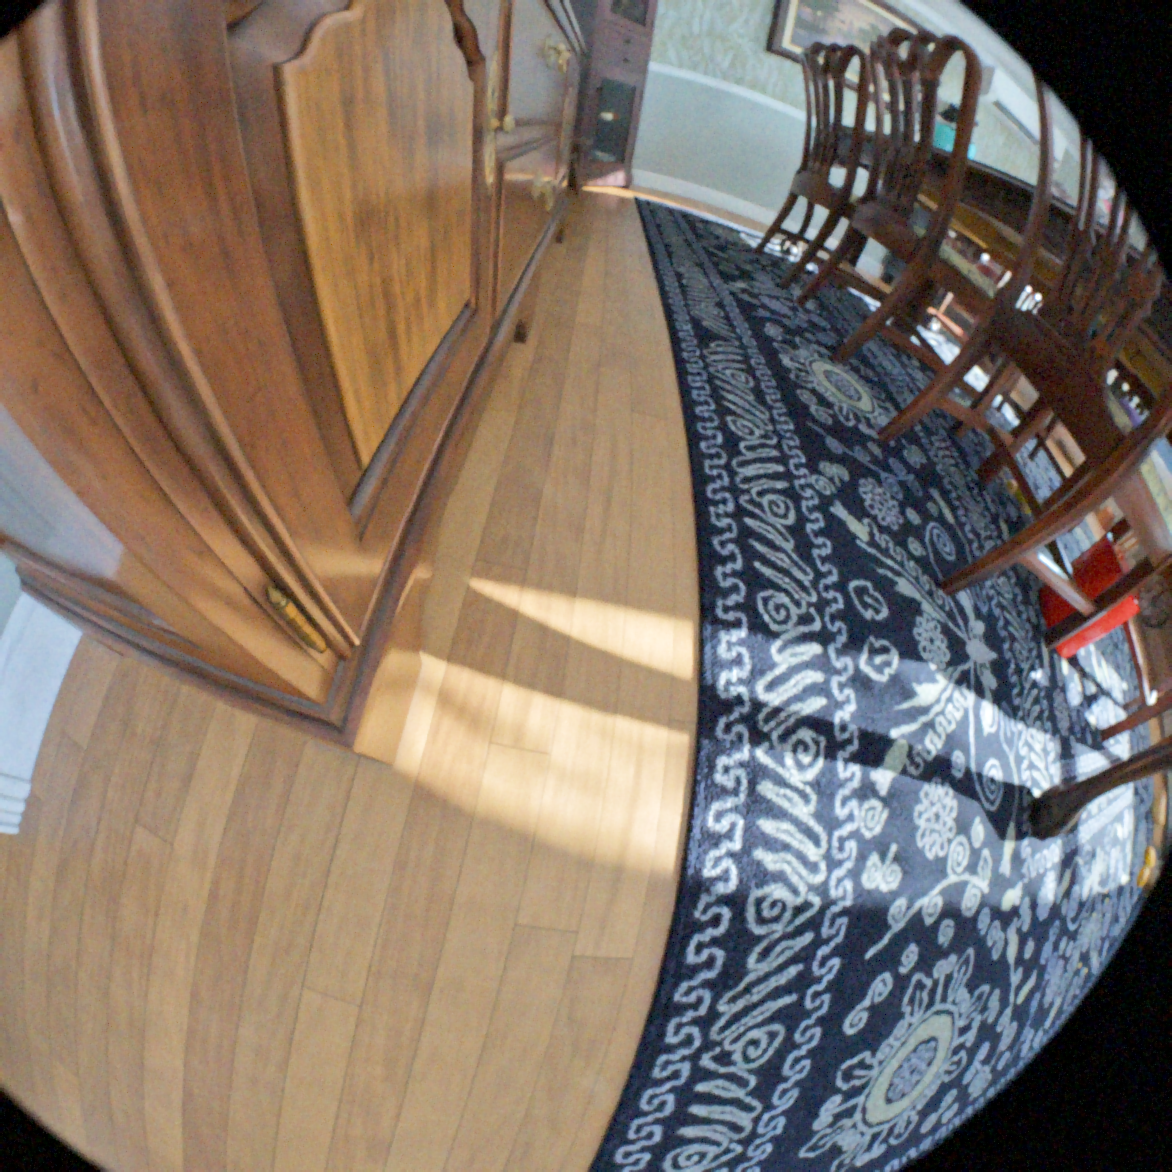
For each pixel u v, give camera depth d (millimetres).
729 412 644
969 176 318
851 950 234
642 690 406
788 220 1881
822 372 786
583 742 378
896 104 306
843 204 772
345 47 68
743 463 578
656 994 243
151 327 70
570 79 517
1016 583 502
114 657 381
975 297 469
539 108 357
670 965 257
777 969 240
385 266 171
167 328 72
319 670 225
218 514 124
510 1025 232
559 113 508
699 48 1069
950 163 274
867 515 548
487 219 308
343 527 205
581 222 1244
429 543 347
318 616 202
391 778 353
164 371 79
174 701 366
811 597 463
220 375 97
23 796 258
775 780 349
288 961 248
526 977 260
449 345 327
